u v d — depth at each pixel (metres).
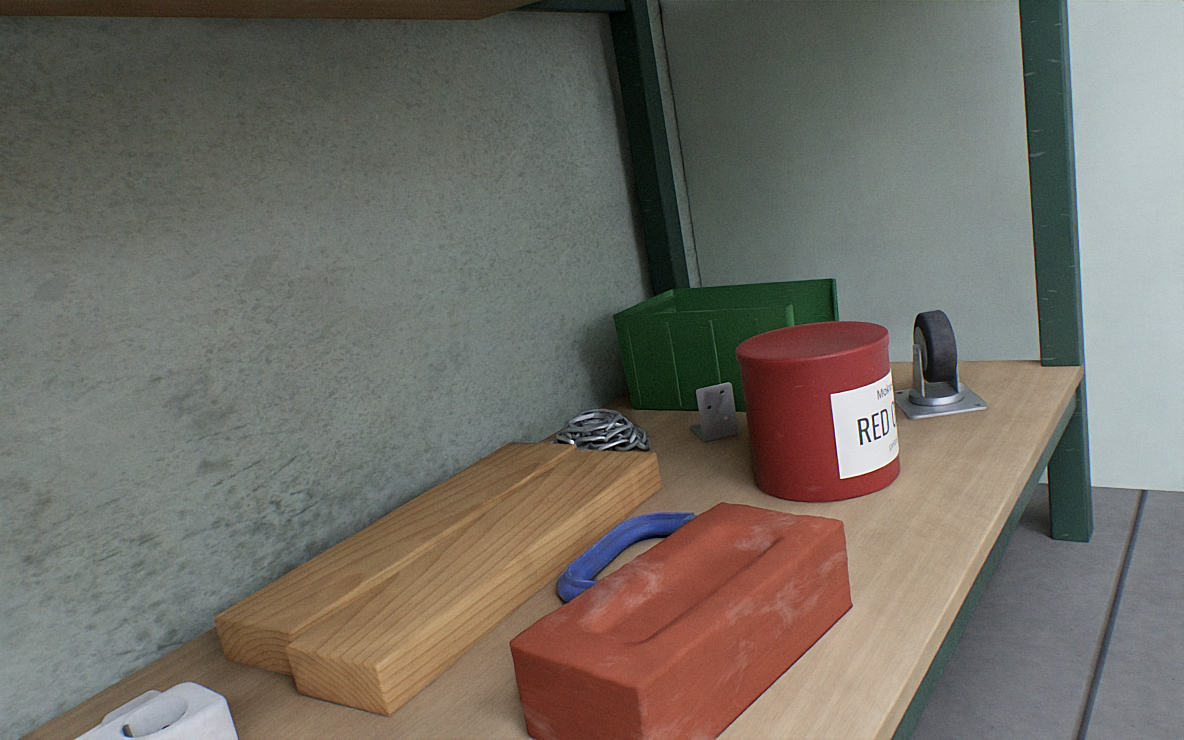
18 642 0.669
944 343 0.938
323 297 0.886
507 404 1.100
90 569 0.710
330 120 0.892
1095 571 1.020
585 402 1.226
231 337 0.807
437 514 0.826
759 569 0.562
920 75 1.194
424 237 0.992
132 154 0.737
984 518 0.715
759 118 1.334
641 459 0.873
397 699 0.597
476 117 1.057
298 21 0.863
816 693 0.539
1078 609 0.955
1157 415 1.156
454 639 0.643
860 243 1.304
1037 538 1.115
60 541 0.693
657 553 0.610
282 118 0.849
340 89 0.902
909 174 1.239
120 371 0.729
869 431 0.784
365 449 0.927
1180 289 1.102
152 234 0.750
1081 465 1.062
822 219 1.325
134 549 0.738
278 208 0.845
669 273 1.297
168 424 0.761
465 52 1.043
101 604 0.717
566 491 0.825
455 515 0.816
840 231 1.315
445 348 1.017
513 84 1.109
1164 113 1.059
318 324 0.881
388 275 0.951
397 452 0.961
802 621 0.575
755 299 1.191
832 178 1.299
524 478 0.880
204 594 0.786
